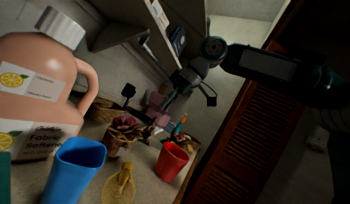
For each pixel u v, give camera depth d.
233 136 0.760
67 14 0.435
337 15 0.721
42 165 0.183
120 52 0.722
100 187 0.209
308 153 0.722
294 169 0.731
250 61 0.241
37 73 0.143
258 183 0.647
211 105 0.261
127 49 0.733
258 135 0.720
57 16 0.146
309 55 0.697
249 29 1.109
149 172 0.334
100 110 0.433
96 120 0.443
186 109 1.156
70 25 0.159
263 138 0.706
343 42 0.782
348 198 0.192
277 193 0.733
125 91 0.869
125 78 0.856
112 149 0.289
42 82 0.151
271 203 0.730
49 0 0.375
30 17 0.358
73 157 0.173
